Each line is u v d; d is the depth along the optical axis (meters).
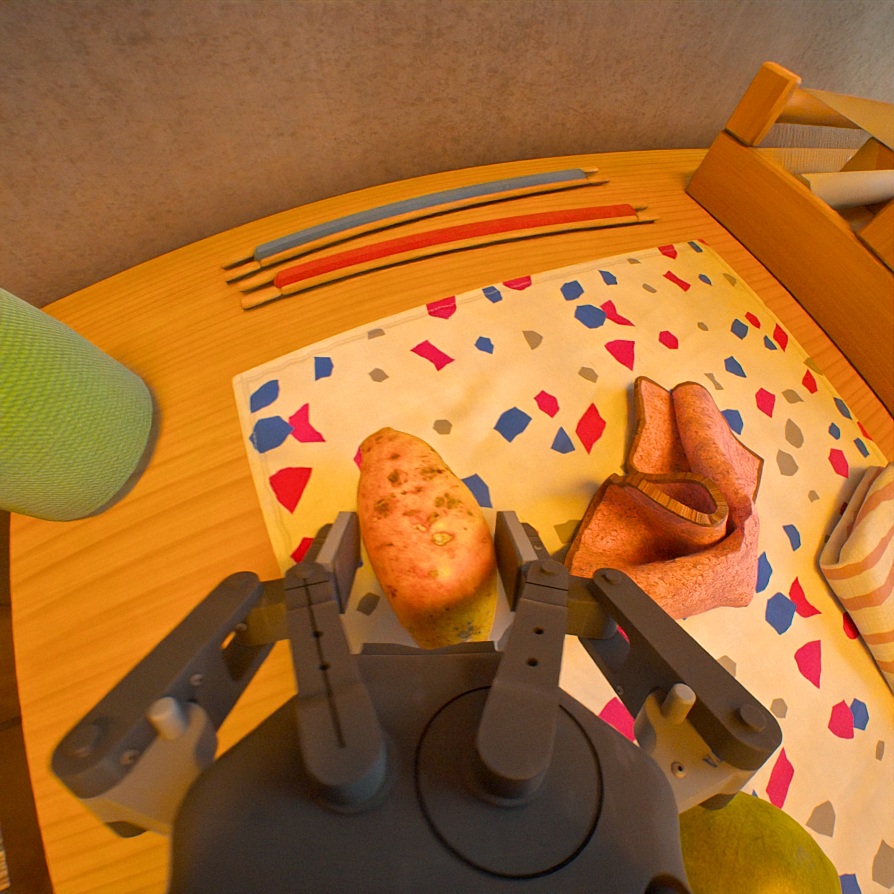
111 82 0.143
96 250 0.214
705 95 0.302
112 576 0.155
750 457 0.194
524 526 0.134
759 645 0.157
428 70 0.212
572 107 0.277
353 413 0.195
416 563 0.121
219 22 0.144
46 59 0.121
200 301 0.223
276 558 0.165
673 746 0.054
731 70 0.281
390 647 0.074
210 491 0.175
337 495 0.178
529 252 0.253
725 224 0.292
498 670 0.061
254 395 0.196
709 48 0.254
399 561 0.124
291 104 0.199
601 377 0.212
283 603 0.089
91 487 0.146
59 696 0.131
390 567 0.127
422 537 0.125
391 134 0.247
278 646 0.151
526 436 0.195
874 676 0.150
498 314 0.226
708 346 0.230
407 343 0.214
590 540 0.168
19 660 0.134
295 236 0.232
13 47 0.111
